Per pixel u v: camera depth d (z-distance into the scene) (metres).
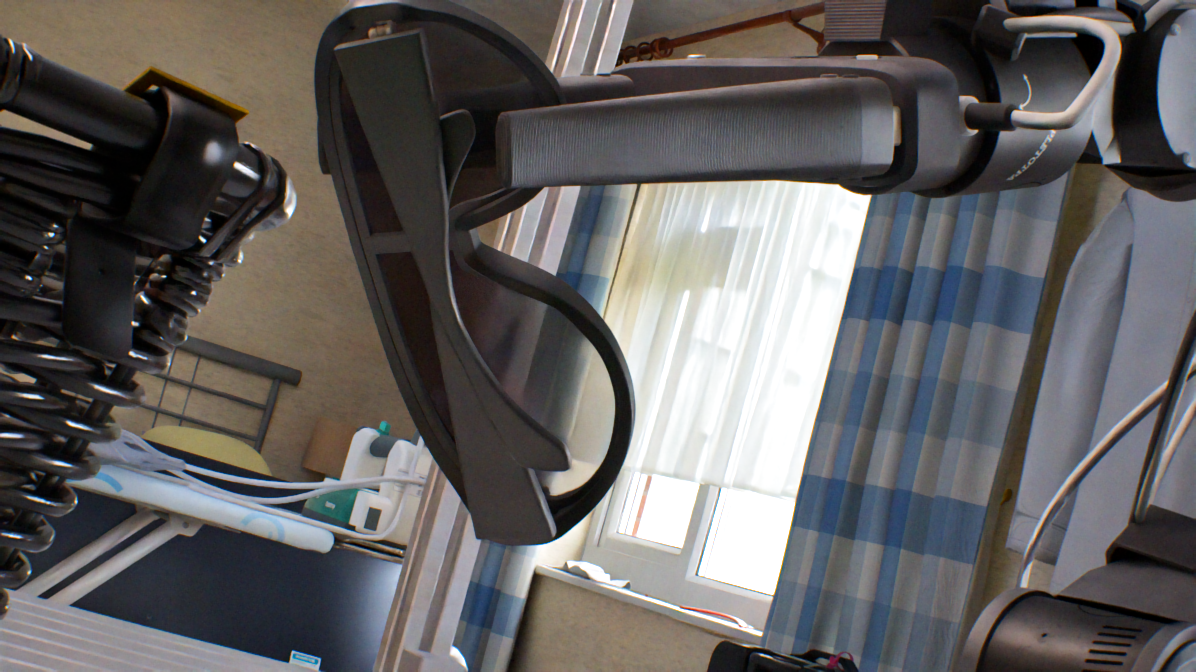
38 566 3.315
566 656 4.668
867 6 0.524
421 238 0.417
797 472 3.975
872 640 3.396
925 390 3.443
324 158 0.463
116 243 0.532
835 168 0.444
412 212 0.415
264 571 3.573
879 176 0.466
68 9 5.517
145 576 3.430
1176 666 0.601
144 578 3.428
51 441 0.537
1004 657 0.640
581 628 4.644
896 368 3.545
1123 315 2.928
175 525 2.201
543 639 4.809
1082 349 2.980
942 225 3.563
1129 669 0.602
